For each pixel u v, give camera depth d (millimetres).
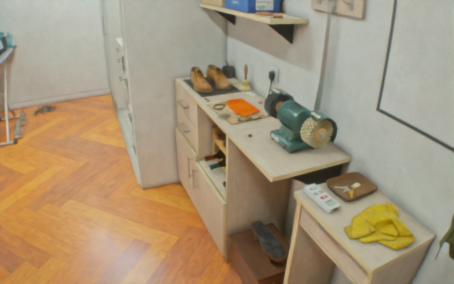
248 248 1740
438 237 1006
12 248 1977
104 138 3438
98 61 4432
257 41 1971
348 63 1303
